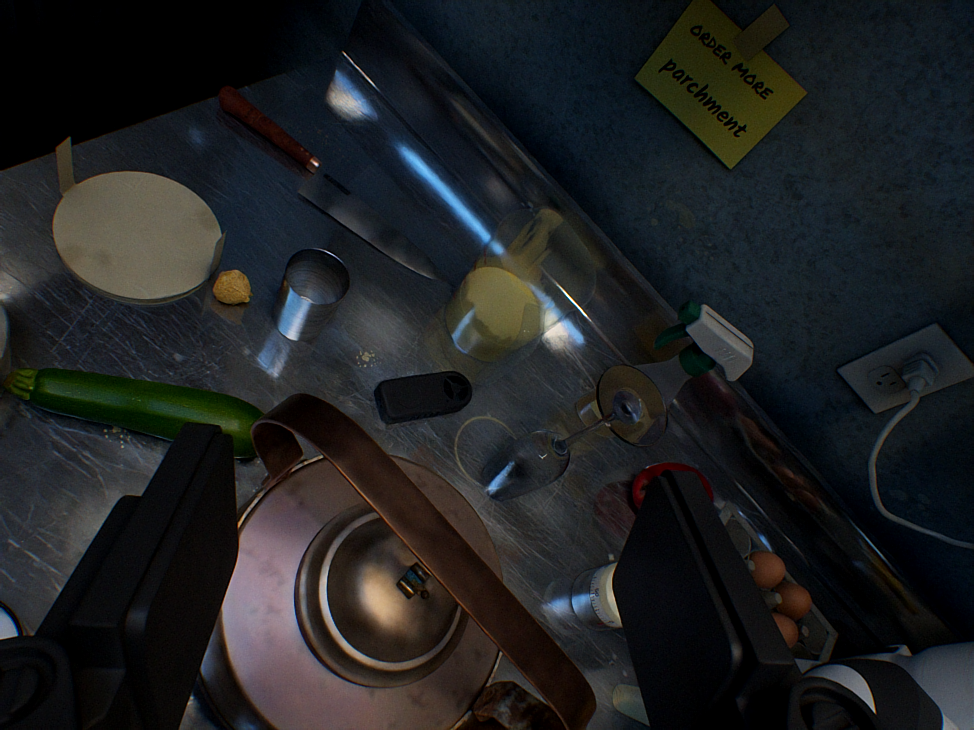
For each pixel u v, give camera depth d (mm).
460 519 463
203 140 671
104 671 71
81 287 551
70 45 623
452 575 315
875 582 794
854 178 596
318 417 323
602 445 758
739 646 81
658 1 610
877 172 582
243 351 597
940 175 553
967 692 398
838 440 764
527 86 745
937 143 542
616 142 719
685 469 711
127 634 70
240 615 372
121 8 633
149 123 648
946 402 661
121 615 69
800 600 727
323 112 766
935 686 416
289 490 416
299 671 369
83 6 599
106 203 585
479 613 314
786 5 551
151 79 743
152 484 86
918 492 738
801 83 578
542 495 689
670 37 620
